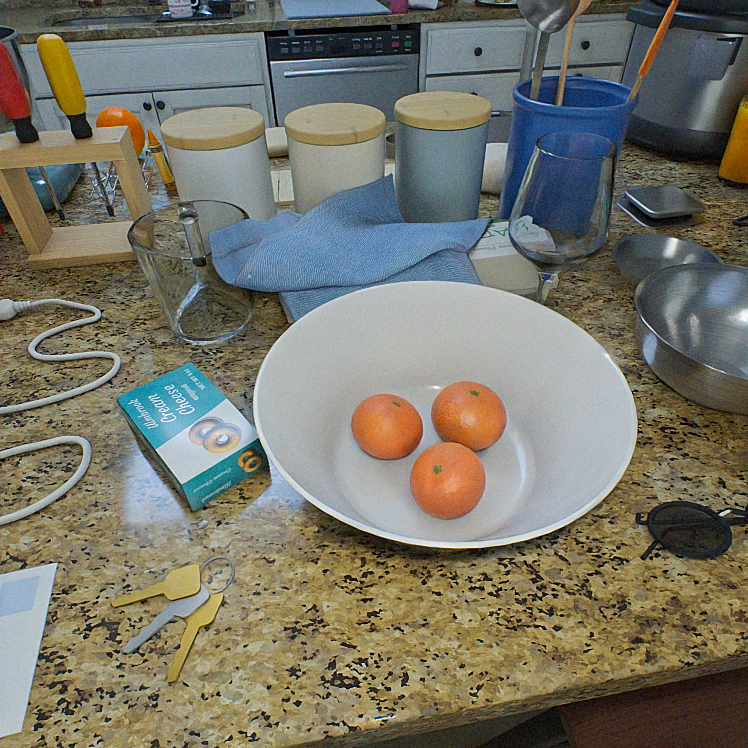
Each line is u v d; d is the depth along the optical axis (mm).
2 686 319
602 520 397
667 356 440
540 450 416
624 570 368
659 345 444
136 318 599
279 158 957
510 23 2158
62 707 311
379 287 460
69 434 471
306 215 569
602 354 391
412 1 2112
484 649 331
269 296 628
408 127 614
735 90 817
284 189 841
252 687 318
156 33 1982
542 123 609
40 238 688
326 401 437
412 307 468
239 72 2098
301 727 302
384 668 324
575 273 653
